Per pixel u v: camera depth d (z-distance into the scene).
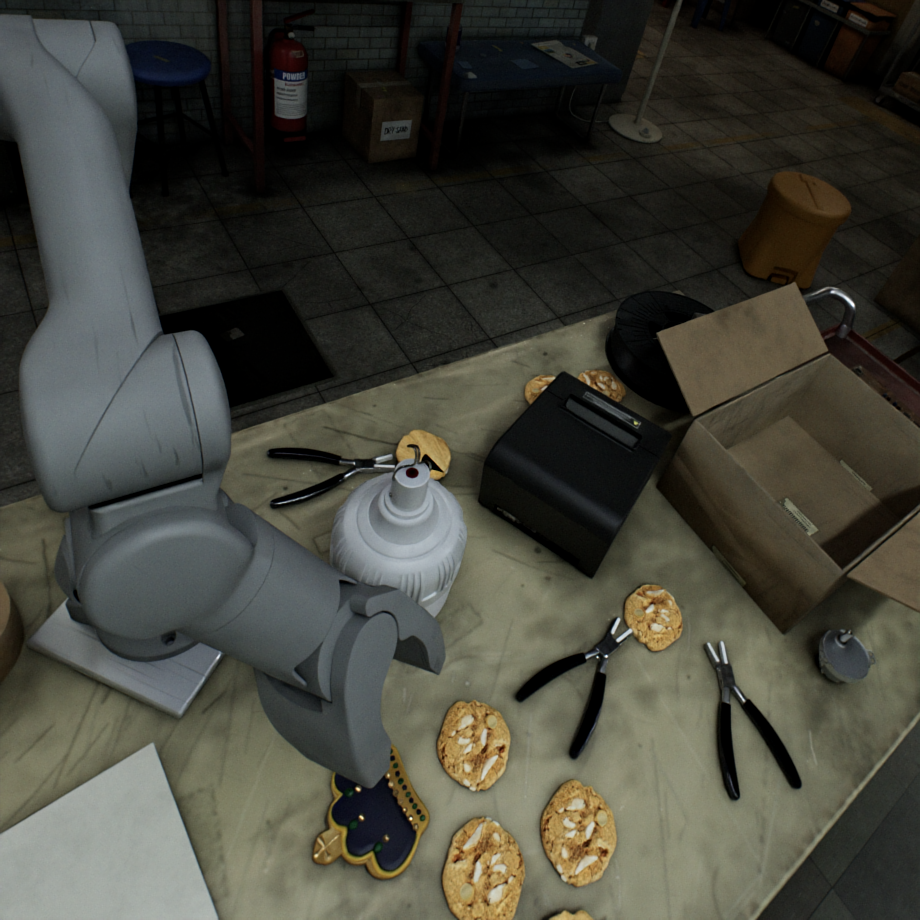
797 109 4.983
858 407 0.918
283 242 2.475
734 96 4.868
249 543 0.339
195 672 0.575
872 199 4.061
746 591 0.772
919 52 5.636
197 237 2.385
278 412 1.916
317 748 0.428
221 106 2.792
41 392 0.264
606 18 3.786
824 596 0.727
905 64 5.707
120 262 0.308
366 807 0.535
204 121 2.790
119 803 0.500
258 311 2.187
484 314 2.441
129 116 0.400
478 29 3.276
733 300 2.891
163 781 0.515
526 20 3.406
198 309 2.133
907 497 0.892
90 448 0.268
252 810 0.524
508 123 3.660
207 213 2.496
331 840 0.516
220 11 2.533
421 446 0.800
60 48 0.373
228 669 0.592
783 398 0.933
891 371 1.422
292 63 2.674
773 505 0.713
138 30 2.450
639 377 0.969
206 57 2.450
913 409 1.348
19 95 0.318
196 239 2.376
